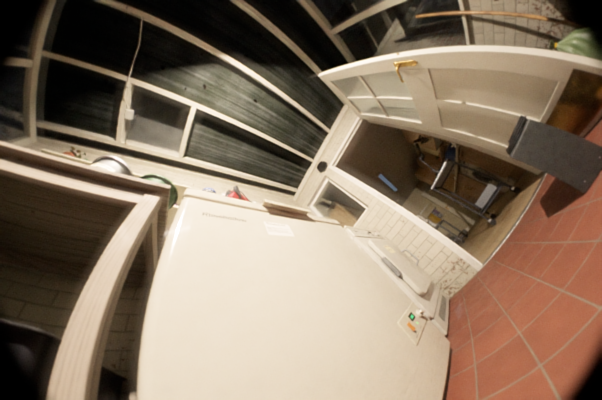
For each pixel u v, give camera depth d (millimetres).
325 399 144
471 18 465
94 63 533
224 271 272
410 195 5295
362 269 553
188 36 831
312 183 2453
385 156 3255
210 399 98
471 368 200
